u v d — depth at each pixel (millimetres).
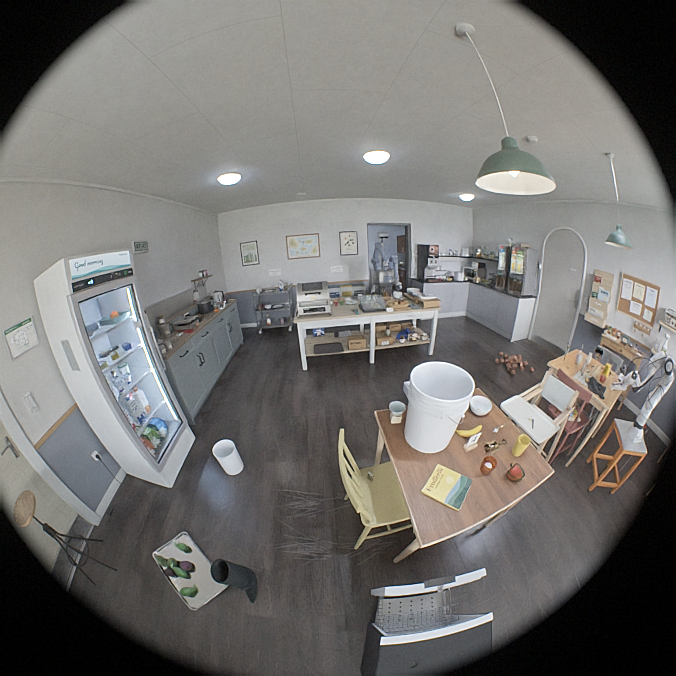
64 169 510
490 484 571
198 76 489
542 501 646
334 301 3362
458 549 659
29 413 383
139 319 1231
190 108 726
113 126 514
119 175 1091
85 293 727
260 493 1282
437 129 1159
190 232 2989
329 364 3117
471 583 388
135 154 933
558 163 864
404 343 3024
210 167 1697
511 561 382
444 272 4337
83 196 892
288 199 3775
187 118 813
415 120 1092
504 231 3306
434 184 2749
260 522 1045
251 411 2223
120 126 555
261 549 844
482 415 965
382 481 969
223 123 1009
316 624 349
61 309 623
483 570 288
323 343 3226
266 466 1537
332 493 1284
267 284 4607
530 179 422
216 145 1296
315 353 2951
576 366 1021
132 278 1151
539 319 2692
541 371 2065
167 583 401
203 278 3192
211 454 1613
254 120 1067
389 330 3369
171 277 2519
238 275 4498
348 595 537
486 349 2957
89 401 839
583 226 1400
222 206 3447
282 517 1096
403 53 446
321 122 1210
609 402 511
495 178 525
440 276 4362
